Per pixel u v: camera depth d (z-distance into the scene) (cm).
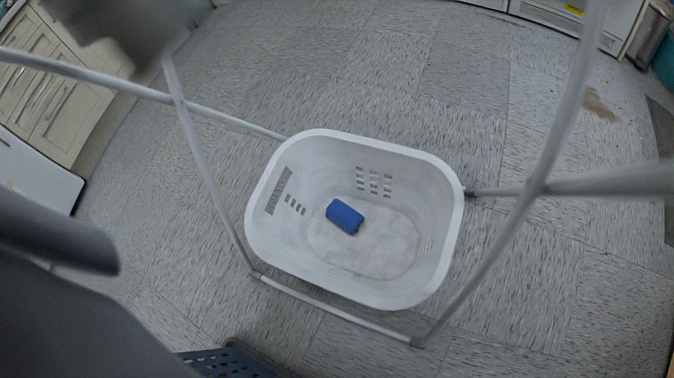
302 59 102.0
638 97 59.9
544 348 45.5
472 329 53.0
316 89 92.9
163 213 87.3
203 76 115.3
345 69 94.0
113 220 93.6
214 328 66.9
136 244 85.2
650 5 37.2
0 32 39.1
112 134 118.9
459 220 44.2
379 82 87.9
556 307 48.5
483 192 51.3
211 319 68.1
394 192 63.3
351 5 112.8
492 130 71.5
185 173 92.0
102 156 115.2
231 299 69.4
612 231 49.7
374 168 59.4
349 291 43.9
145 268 80.1
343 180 68.7
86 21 13.5
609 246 48.7
